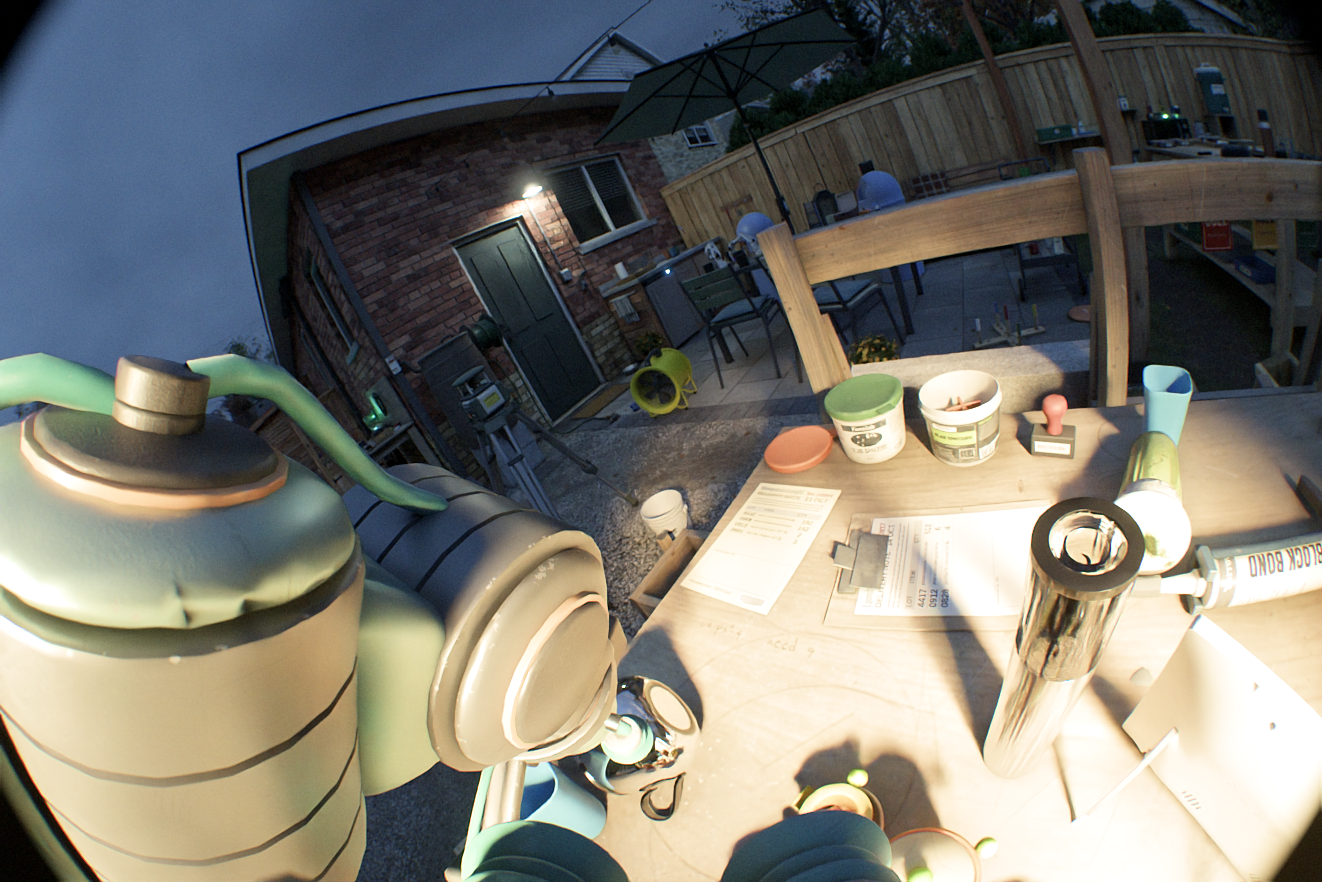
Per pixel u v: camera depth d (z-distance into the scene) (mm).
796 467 654
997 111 2794
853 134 3848
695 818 278
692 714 342
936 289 3077
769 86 3171
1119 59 1595
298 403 58
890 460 574
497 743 75
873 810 221
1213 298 1127
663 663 452
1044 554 122
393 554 80
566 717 95
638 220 5636
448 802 1048
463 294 3639
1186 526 187
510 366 3987
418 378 3331
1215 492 217
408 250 3241
